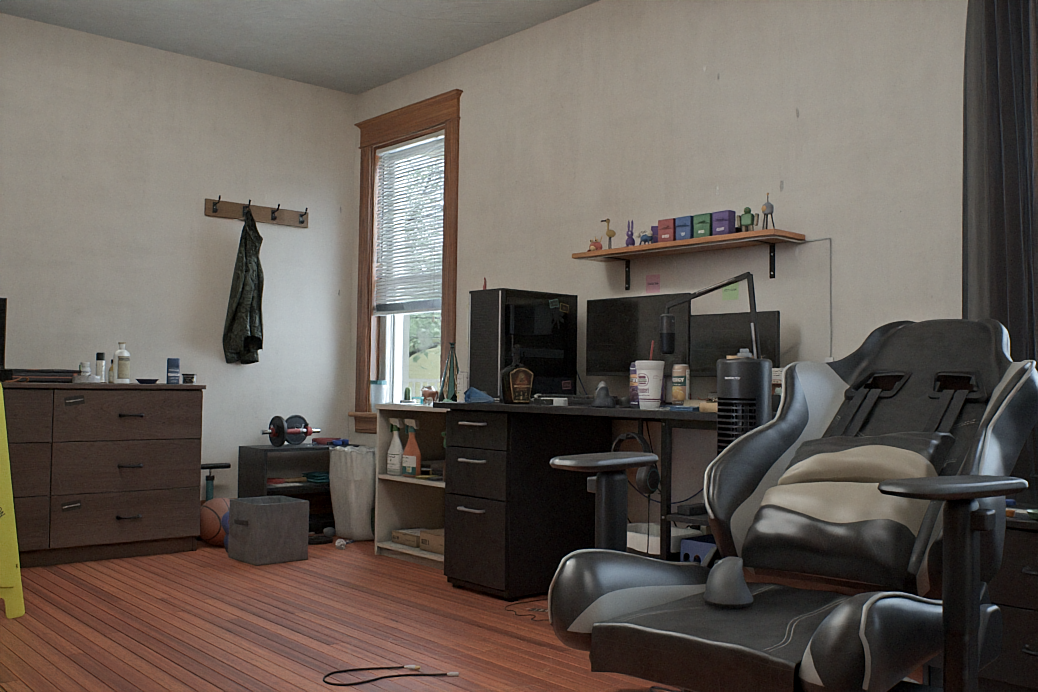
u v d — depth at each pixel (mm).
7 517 3360
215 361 5243
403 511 4792
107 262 4876
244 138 5384
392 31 4789
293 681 2688
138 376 4967
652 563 1724
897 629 1320
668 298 3816
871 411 2146
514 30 4755
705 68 3908
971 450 1752
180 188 5136
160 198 5064
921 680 2760
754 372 2509
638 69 4177
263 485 5057
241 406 5336
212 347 5234
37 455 4199
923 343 2267
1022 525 2452
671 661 1429
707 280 3861
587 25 4419
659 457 4008
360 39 4907
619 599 1590
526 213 4679
